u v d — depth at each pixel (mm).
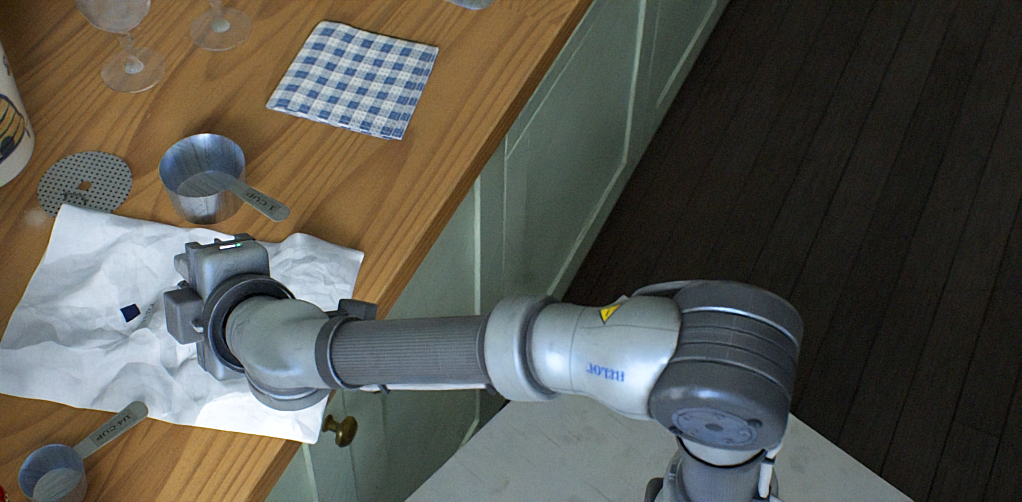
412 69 1503
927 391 2339
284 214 1315
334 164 1424
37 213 1378
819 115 2752
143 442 1212
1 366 1256
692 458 793
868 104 2773
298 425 1214
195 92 1488
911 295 2468
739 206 2597
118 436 1216
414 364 810
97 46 1532
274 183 1406
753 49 2872
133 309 1300
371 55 1519
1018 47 2886
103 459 1201
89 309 1296
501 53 1533
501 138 1498
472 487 1273
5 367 1256
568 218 2140
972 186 2636
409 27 1558
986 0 2980
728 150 2688
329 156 1431
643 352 718
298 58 1516
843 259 2519
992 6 2968
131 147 1436
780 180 2640
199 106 1475
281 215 1314
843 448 2266
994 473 2239
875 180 2643
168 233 1359
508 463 1289
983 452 2264
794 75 2824
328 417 1411
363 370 836
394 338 820
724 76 2820
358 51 1523
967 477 2234
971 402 2326
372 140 1446
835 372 2361
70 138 1443
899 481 2228
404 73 1499
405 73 1499
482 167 1471
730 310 710
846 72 2832
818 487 1277
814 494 1272
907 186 2634
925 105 2774
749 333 704
